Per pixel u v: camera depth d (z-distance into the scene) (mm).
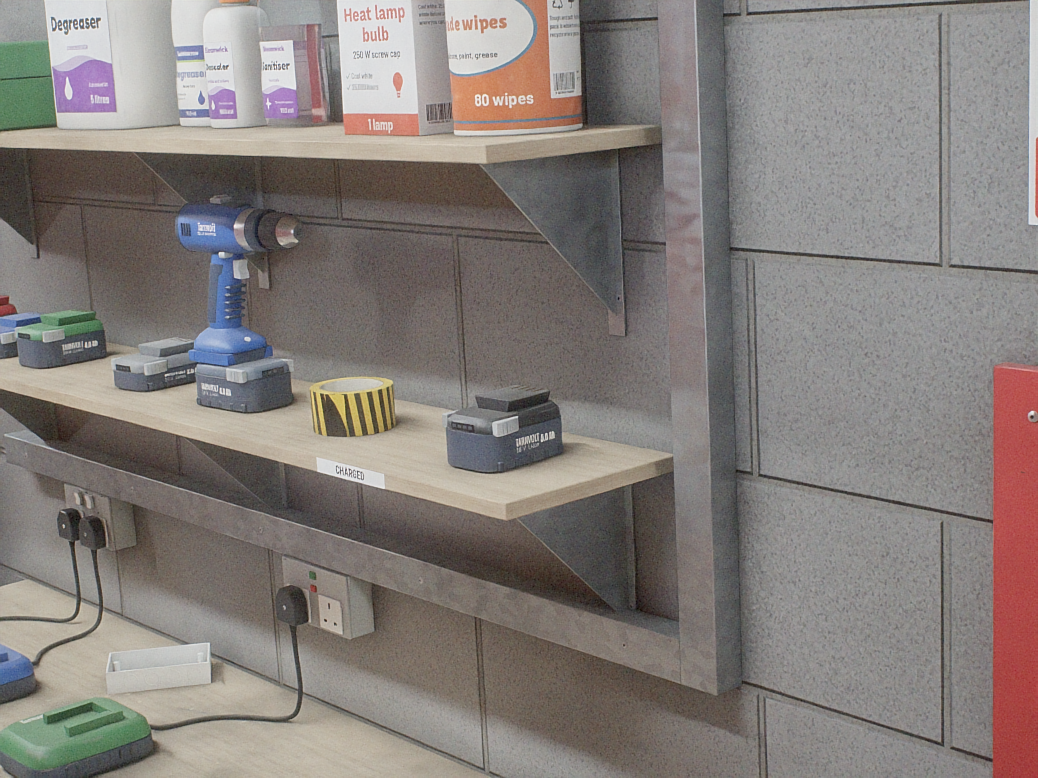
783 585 1747
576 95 1736
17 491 3057
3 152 2790
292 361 2175
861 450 1644
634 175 1804
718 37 1676
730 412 1751
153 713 2427
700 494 1755
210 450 2324
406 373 2154
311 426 2046
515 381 2002
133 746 2254
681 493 1775
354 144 1752
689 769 1896
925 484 1595
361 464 1852
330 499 2327
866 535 1657
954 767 1626
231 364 2145
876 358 1612
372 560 2208
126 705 2462
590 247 1816
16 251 2899
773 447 1725
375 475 1822
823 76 1602
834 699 1722
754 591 1778
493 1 1681
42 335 2497
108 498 2716
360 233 2175
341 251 2212
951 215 1525
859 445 1644
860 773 1713
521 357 1987
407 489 1785
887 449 1621
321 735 2320
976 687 1591
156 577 2729
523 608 1998
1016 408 1488
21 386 2419
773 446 1725
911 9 1519
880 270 1592
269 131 2034
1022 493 1498
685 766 1899
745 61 1668
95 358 2560
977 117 1488
